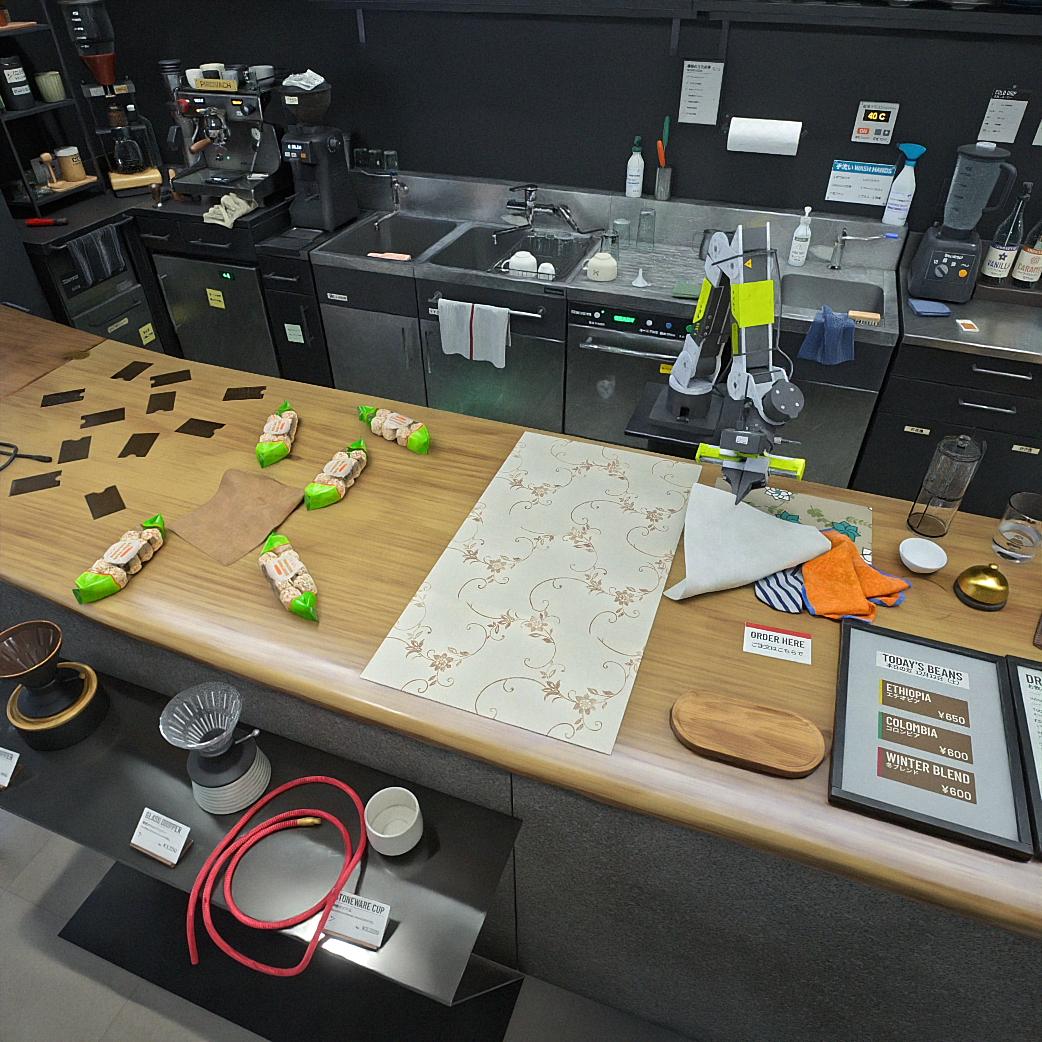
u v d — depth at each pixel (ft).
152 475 4.870
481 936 5.207
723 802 3.060
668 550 4.260
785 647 3.699
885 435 7.939
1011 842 2.850
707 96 8.221
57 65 10.121
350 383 10.069
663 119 8.556
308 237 9.391
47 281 8.837
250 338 10.207
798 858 2.938
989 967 3.294
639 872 3.861
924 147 7.832
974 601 3.884
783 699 3.459
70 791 4.069
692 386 5.100
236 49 9.802
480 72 8.935
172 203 9.646
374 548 4.298
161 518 4.355
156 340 10.506
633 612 3.886
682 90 8.271
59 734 4.207
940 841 2.917
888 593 3.915
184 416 5.441
